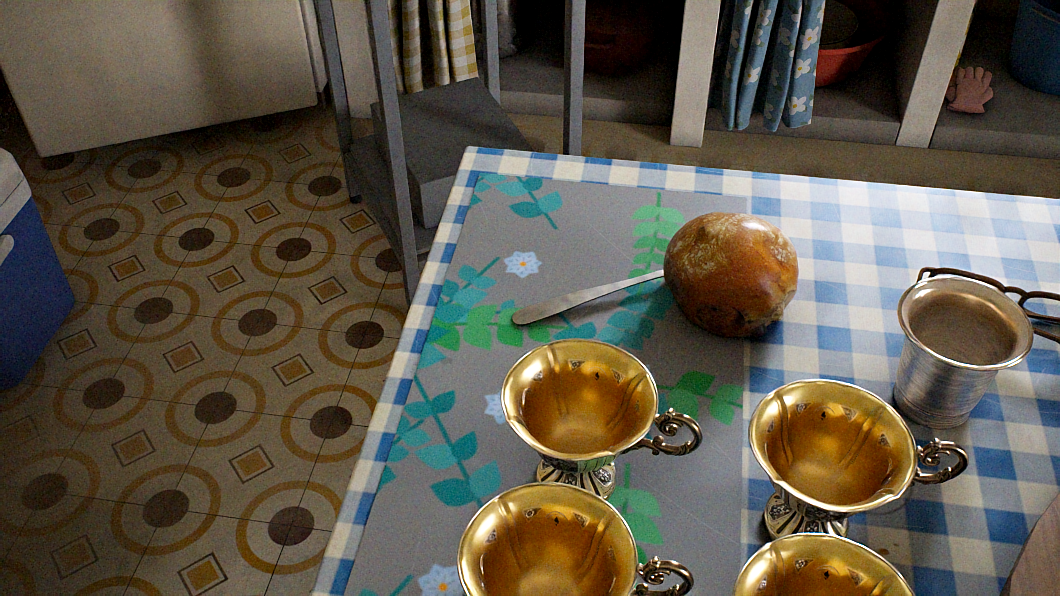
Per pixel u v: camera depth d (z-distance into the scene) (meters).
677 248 0.755
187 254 1.967
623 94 2.240
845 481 0.618
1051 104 2.195
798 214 0.859
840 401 0.612
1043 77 2.199
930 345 0.715
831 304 0.781
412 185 1.762
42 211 2.065
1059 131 2.124
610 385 0.639
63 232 2.018
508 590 0.565
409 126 1.833
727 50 2.092
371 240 1.991
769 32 1.978
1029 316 0.735
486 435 0.693
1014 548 0.628
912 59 2.112
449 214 0.863
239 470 1.601
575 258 0.820
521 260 0.819
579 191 0.882
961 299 0.686
